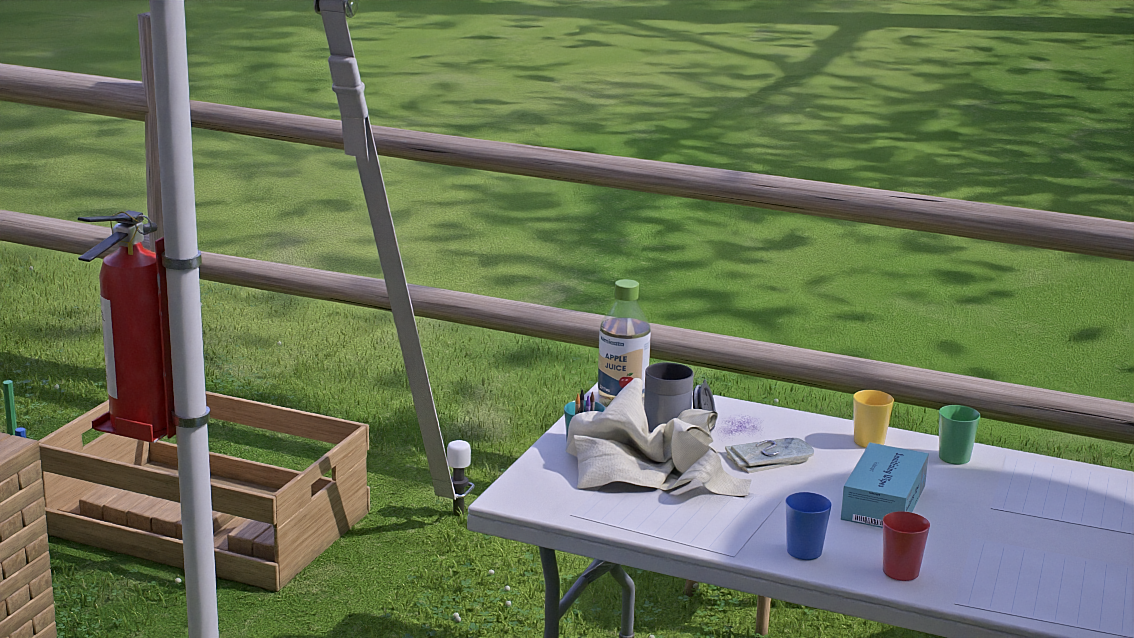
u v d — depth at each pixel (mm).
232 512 3473
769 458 2870
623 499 2750
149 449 4027
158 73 2530
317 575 3571
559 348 4797
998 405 3649
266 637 3338
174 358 2695
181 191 2593
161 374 2734
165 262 2634
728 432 3007
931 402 3716
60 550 3643
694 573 2591
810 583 2519
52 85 4368
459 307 4112
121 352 2698
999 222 3527
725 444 2960
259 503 3438
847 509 2696
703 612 3424
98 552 3639
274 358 4681
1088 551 2628
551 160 3887
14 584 3097
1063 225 3484
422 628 3346
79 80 4335
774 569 2549
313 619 3406
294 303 5071
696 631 3401
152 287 2675
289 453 4112
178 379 2704
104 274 2668
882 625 3441
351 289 4217
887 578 2532
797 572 2542
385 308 4211
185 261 2628
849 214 3652
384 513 3841
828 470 2873
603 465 2783
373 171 3185
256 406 3860
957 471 2883
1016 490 2818
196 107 4228
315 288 4250
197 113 4223
